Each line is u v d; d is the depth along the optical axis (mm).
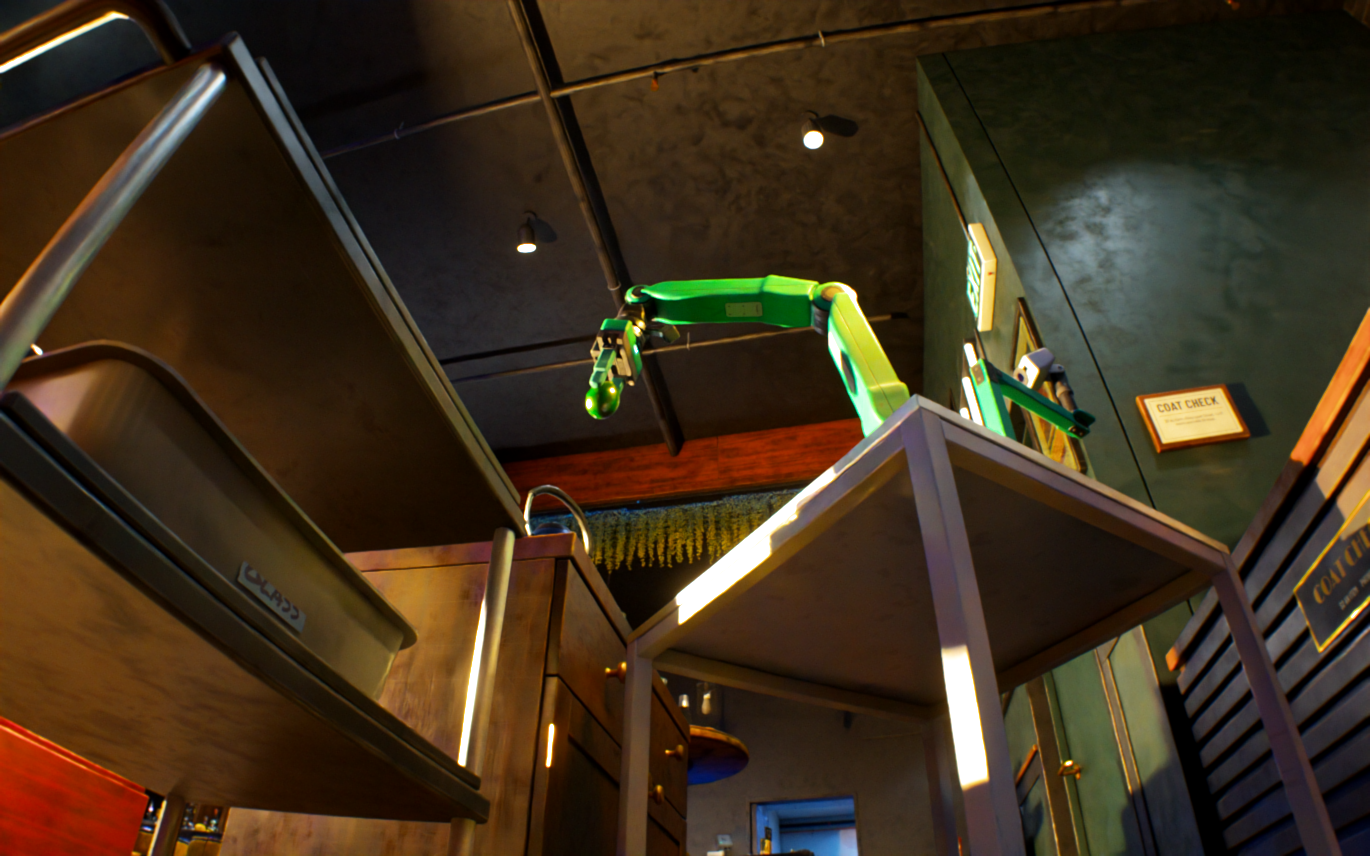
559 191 3863
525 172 3784
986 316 2688
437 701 992
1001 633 1065
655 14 3172
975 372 1386
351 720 566
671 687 7187
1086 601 995
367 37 3255
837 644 1089
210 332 724
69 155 573
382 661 726
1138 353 1995
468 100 3495
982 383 1363
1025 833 2818
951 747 6193
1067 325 2118
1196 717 1371
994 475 747
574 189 3713
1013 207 2481
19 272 668
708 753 2198
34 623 450
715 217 3949
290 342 732
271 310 702
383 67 3366
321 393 786
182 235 636
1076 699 2367
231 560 552
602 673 1160
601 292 4343
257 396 793
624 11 3166
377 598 713
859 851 5841
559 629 1024
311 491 918
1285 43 2752
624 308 1439
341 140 3650
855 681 1190
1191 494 1702
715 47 3274
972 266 2680
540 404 5042
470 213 3971
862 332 1285
